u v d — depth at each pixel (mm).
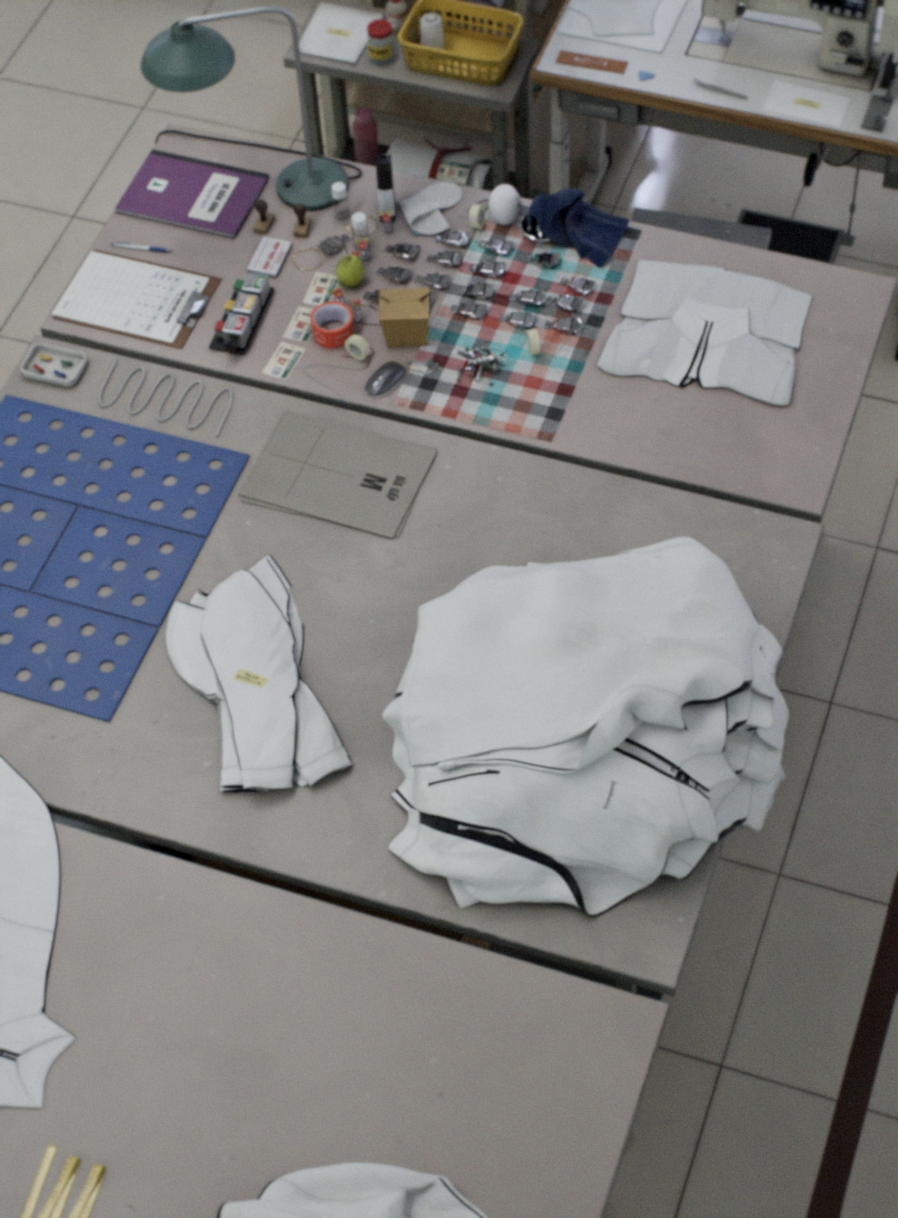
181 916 3994
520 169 6133
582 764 3879
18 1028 3867
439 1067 3797
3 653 4356
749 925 4923
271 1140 3729
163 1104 3777
